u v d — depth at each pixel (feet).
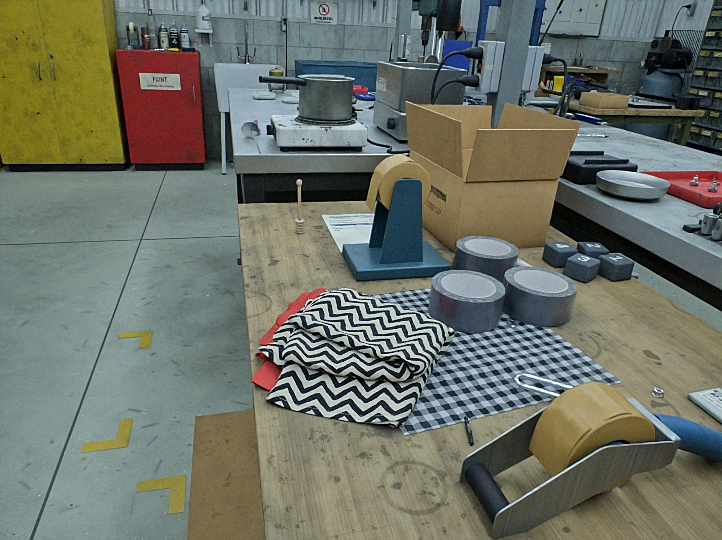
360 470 1.654
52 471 4.877
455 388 2.057
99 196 12.331
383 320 2.276
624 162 3.808
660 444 1.474
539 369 2.205
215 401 5.892
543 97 9.899
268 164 4.192
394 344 2.093
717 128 14.849
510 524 1.443
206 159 16.148
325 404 1.919
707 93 14.889
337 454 1.711
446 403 1.972
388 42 15.996
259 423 1.825
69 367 6.322
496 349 2.330
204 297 8.093
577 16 16.978
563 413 1.493
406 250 2.950
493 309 2.422
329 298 2.387
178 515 4.514
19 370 6.220
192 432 5.431
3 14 12.240
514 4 3.901
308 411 1.887
